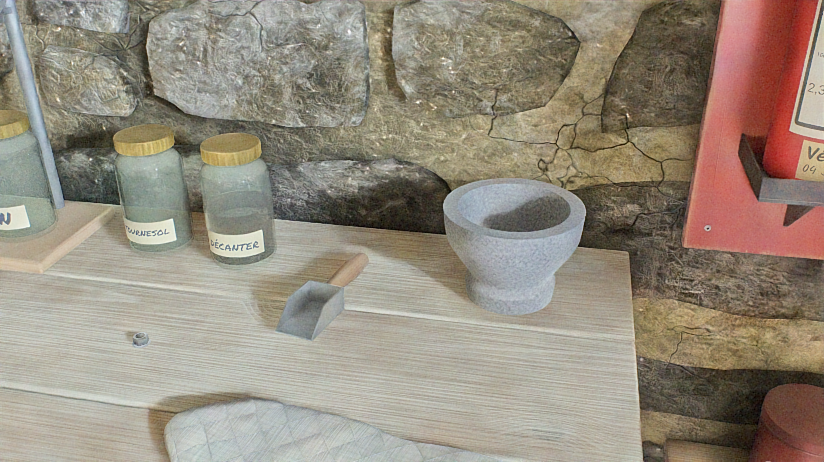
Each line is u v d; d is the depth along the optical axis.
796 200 0.745
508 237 0.771
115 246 0.996
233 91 1.000
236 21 0.956
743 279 0.969
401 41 0.915
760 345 1.010
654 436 1.115
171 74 1.007
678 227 0.954
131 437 0.676
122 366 0.768
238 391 0.731
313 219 1.065
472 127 0.961
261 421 0.673
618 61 0.881
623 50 0.877
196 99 1.017
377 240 1.002
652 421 1.104
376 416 0.697
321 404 0.713
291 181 1.047
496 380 0.741
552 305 0.858
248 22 0.953
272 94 0.992
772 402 0.942
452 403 0.712
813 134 0.732
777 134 0.768
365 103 0.975
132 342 0.805
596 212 0.967
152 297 0.884
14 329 0.829
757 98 0.835
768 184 0.744
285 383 0.741
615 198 0.955
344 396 0.723
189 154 1.065
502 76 0.912
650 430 1.111
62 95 1.062
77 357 0.782
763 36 0.805
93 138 1.108
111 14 0.988
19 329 0.829
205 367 0.765
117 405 0.716
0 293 0.896
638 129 0.917
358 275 0.907
